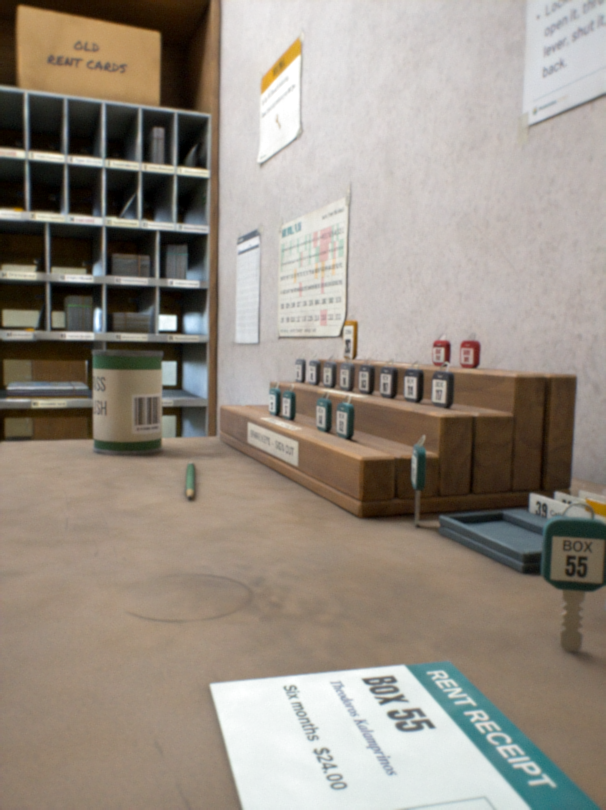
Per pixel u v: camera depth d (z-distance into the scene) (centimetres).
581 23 71.6
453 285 94.6
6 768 21.1
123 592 35.8
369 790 20.1
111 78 201.8
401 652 29.6
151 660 28.3
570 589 29.5
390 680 26.7
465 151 91.6
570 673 28.0
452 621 33.0
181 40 235.2
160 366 80.0
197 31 224.7
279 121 159.1
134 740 22.7
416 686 26.3
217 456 78.4
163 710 24.5
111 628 31.4
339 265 128.9
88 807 19.4
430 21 99.2
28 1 210.1
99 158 209.2
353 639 30.8
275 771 20.9
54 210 233.2
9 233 229.0
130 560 41.0
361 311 121.2
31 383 218.9
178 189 234.0
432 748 22.3
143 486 61.7
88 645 29.6
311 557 42.3
